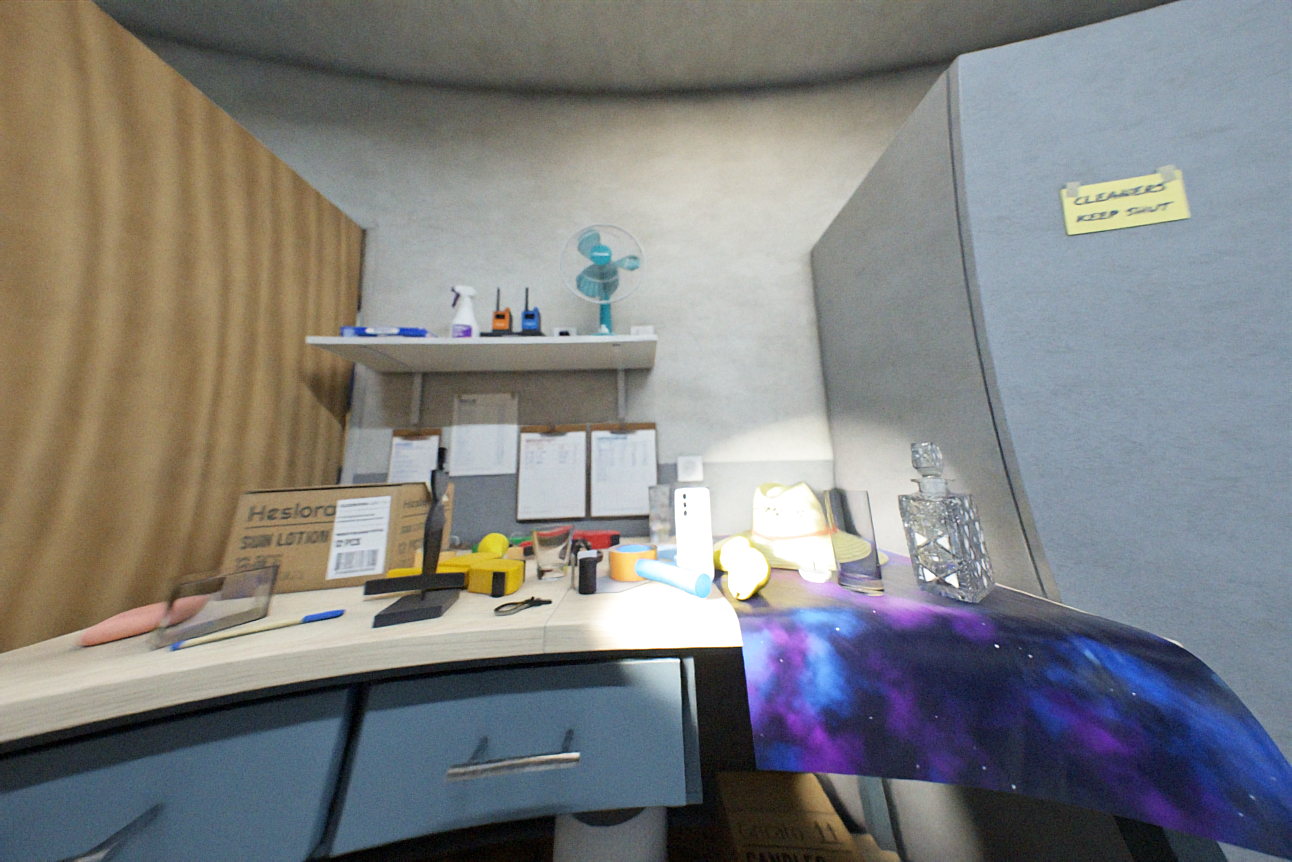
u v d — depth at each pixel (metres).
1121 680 0.435
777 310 1.237
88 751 0.468
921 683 0.426
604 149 1.345
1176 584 0.595
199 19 1.306
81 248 0.730
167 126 0.854
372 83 1.371
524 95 1.378
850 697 0.420
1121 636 0.463
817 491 1.126
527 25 1.218
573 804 0.451
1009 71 0.753
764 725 0.413
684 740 0.480
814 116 1.370
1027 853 0.703
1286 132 0.719
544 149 1.342
